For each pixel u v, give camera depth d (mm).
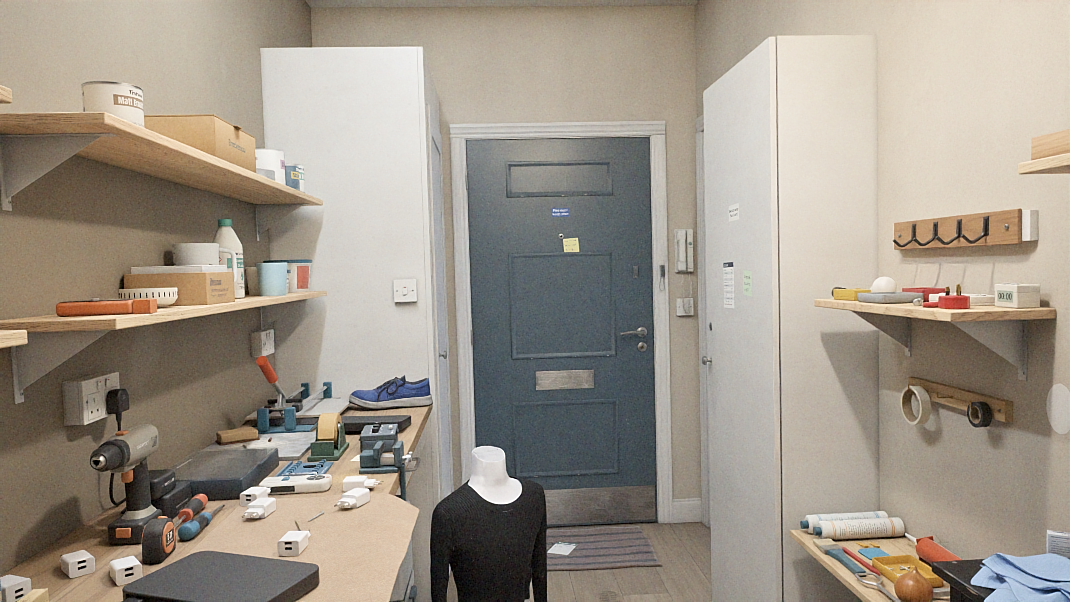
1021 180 1508
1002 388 1584
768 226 2076
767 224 2083
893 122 1977
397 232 2904
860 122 2054
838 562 1826
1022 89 1497
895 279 1992
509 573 2381
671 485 3900
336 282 2898
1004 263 1566
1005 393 1575
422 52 2877
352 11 3694
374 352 2921
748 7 3034
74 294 1526
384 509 1564
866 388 2092
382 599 1131
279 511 1560
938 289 1723
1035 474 1495
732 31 3240
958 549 1754
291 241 2879
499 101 3763
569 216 3814
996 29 1568
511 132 3762
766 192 2083
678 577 3231
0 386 1289
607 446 3886
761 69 2092
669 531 3790
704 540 3654
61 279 1482
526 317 3825
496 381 3831
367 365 2921
